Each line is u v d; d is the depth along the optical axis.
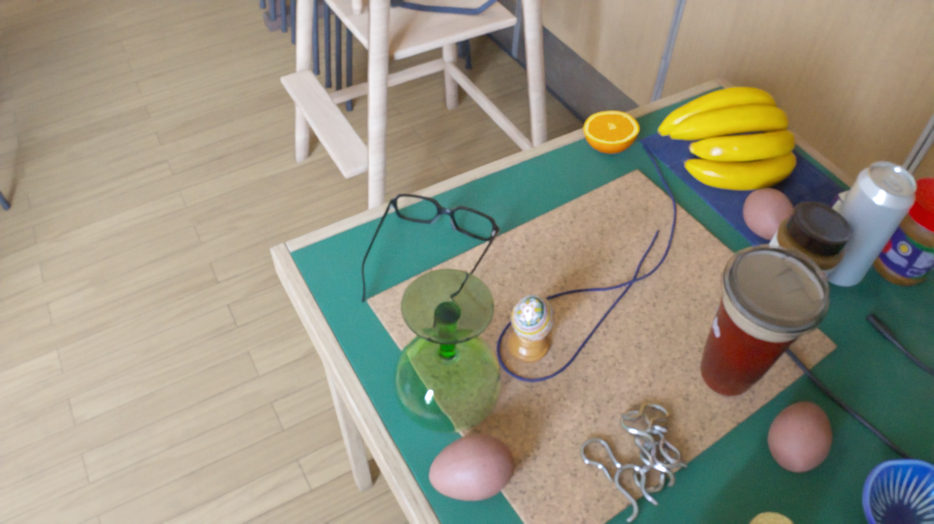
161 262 1.713
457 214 0.879
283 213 1.835
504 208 0.888
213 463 1.371
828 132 1.330
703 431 0.684
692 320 0.775
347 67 2.018
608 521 0.627
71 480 1.328
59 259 1.708
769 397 0.711
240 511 1.308
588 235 0.855
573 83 2.052
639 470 0.644
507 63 2.317
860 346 0.761
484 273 0.812
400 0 1.478
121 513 1.291
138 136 2.031
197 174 1.927
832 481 0.654
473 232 0.860
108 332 1.569
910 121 1.162
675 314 0.780
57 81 2.215
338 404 1.070
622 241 0.851
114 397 1.458
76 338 1.554
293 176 1.930
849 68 1.233
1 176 1.907
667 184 0.927
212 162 1.961
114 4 2.548
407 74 1.940
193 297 1.645
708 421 0.692
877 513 0.618
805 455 0.621
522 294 0.793
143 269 1.696
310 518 1.306
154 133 2.041
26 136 2.026
